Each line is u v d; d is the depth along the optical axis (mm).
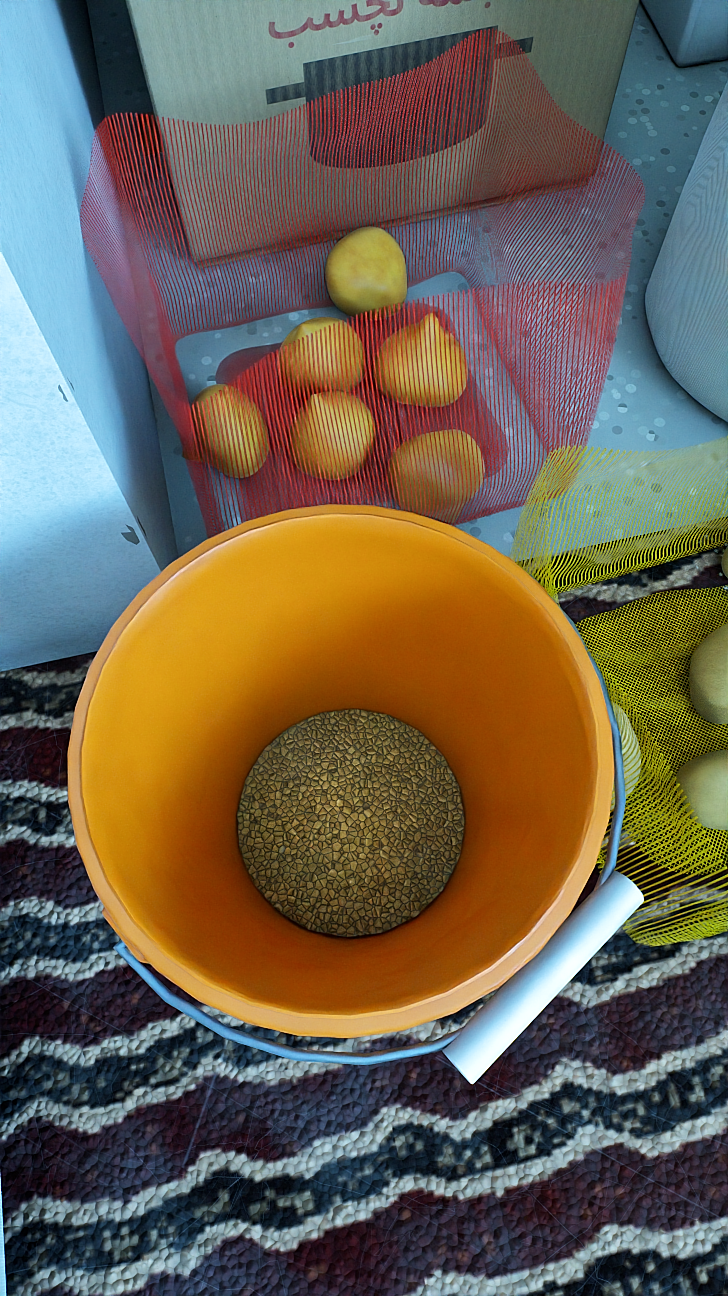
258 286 640
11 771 505
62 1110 438
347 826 450
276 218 622
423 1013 285
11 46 360
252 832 454
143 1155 429
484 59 554
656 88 709
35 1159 430
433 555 363
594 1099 433
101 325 442
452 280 637
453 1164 424
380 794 457
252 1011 287
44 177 370
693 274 524
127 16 761
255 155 574
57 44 508
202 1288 408
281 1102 437
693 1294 402
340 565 382
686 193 512
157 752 378
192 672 388
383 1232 414
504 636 368
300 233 639
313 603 402
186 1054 446
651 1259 408
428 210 650
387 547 369
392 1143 428
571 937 312
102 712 335
